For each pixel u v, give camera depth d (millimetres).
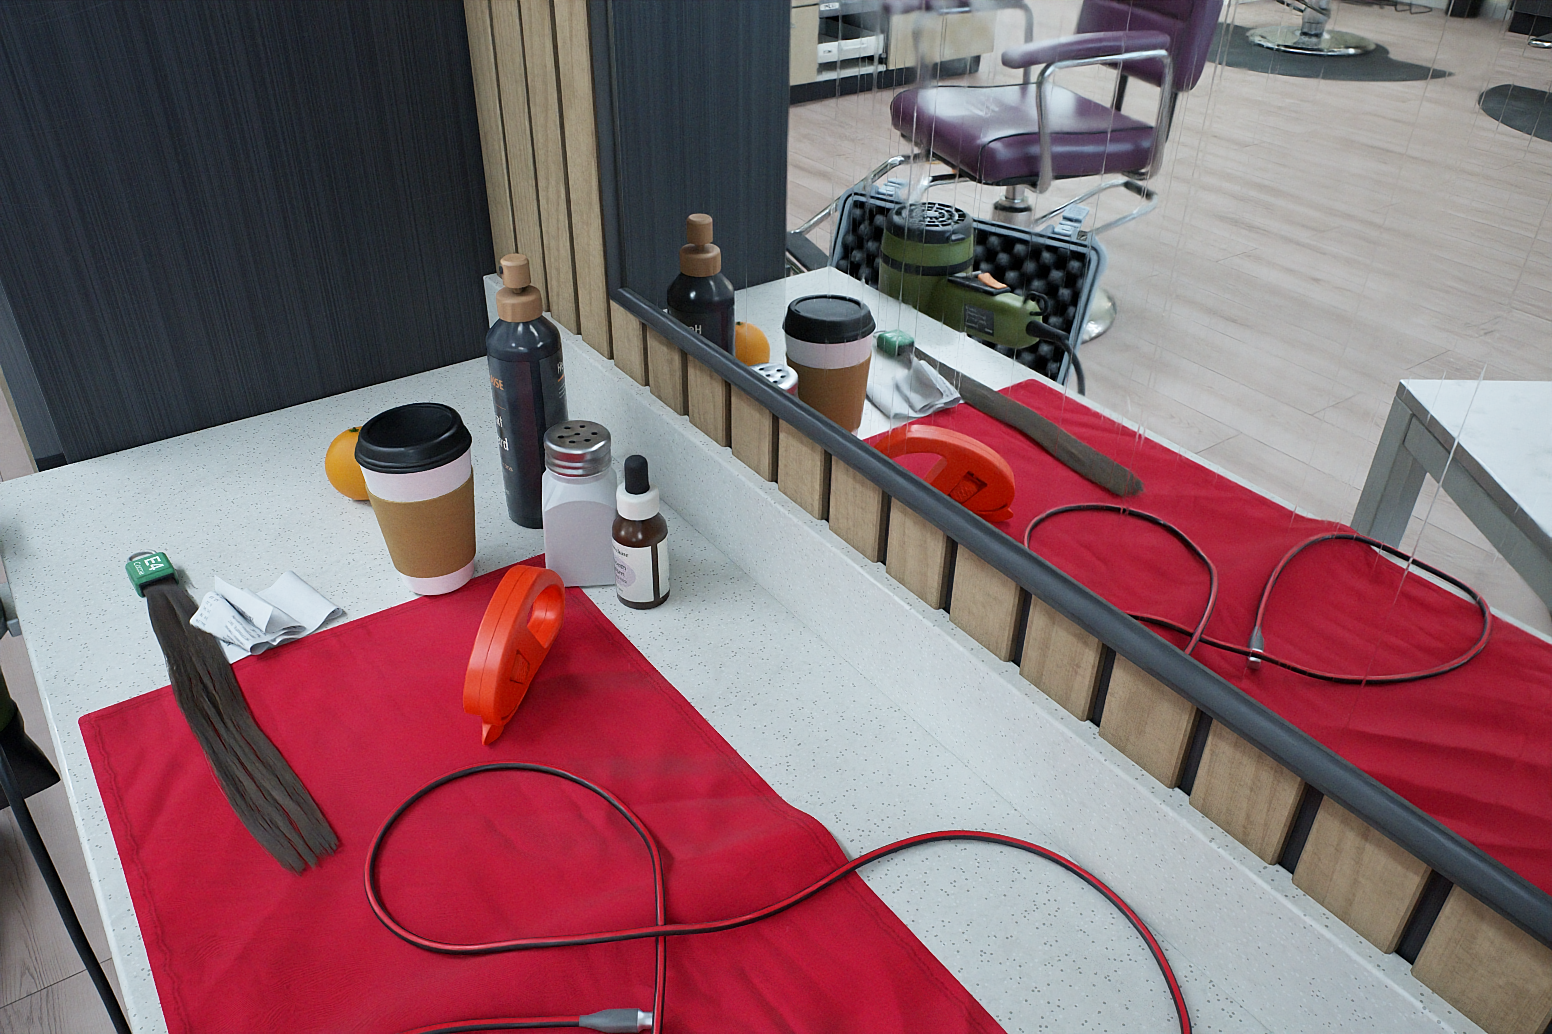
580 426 710
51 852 1558
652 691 654
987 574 562
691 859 549
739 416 712
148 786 591
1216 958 499
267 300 881
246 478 836
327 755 610
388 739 621
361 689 653
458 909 531
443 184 918
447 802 584
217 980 500
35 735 1738
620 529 691
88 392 837
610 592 731
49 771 864
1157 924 524
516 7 790
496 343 718
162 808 579
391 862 553
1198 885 494
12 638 1921
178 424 885
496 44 832
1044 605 535
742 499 720
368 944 515
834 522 660
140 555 746
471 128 910
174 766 602
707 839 565
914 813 584
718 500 747
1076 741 531
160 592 716
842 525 654
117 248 806
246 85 805
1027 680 562
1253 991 487
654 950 508
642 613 714
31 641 684
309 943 516
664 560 705
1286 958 466
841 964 510
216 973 503
